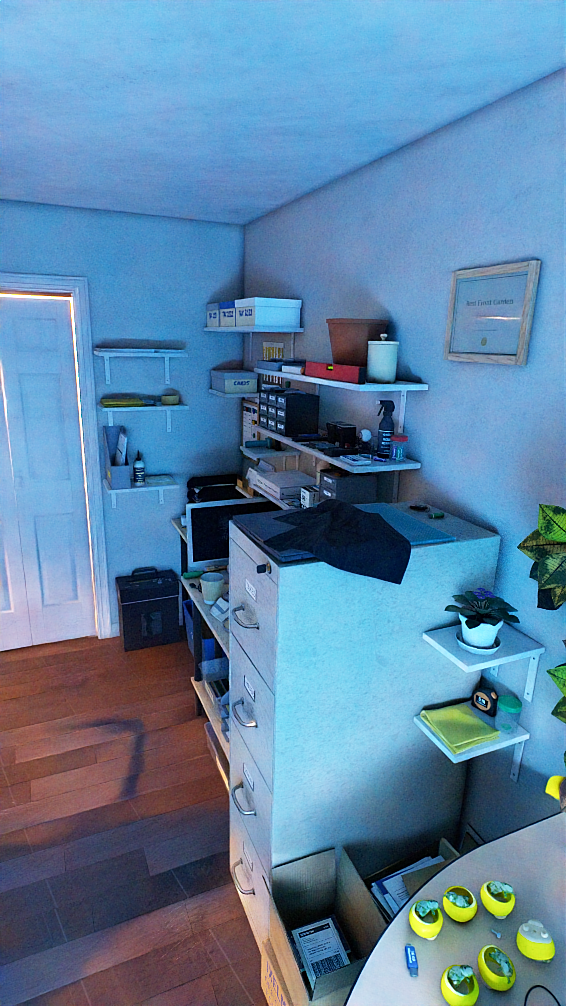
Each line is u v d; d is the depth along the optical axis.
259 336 3.131
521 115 1.402
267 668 1.451
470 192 1.583
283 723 1.442
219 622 2.245
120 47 1.248
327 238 2.341
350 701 1.513
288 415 2.316
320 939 1.548
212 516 2.549
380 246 2.002
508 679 1.619
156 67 1.337
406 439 1.870
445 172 1.667
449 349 1.694
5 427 3.023
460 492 1.734
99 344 3.066
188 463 3.448
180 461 3.424
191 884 1.963
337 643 1.440
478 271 1.552
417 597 1.505
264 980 1.623
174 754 2.570
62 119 1.679
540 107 1.350
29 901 1.890
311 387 2.601
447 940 1.064
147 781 2.411
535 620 1.508
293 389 2.362
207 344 3.296
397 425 2.006
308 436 2.316
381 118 1.608
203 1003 1.614
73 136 1.822
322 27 1.147
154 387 3.244
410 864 1.723
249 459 3.423
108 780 2.411
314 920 1.662
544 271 1.382
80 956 1.727
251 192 2.468
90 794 2.335
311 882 1.615
